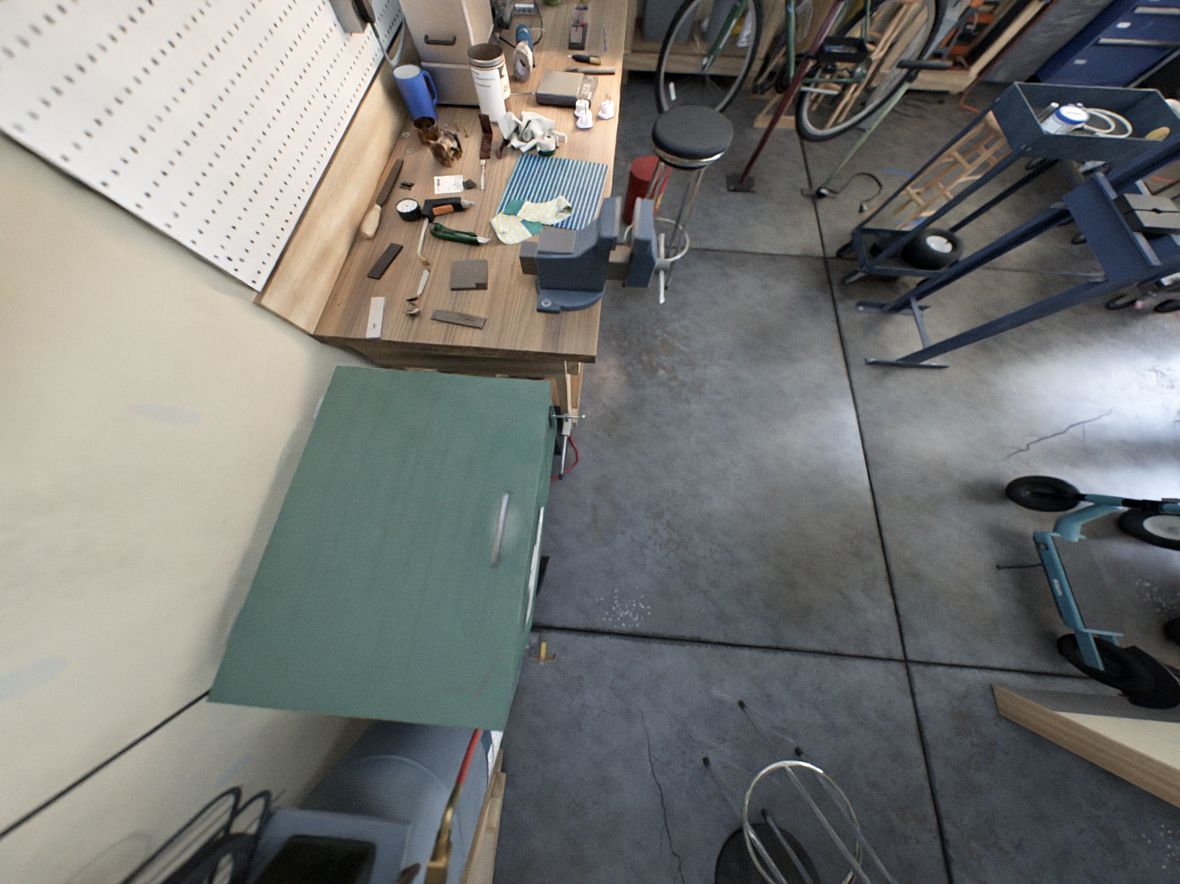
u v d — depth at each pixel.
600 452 1.443
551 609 1.238
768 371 1.582
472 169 0.724
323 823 0.393
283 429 0.557
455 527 0.485
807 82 1.658
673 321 1.676
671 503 1.371
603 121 0.782
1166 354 1.624
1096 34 1.943
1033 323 1.682
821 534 1.332
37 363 0.300
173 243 0.388
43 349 0.303
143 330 0.369
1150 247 0.892
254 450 0.510
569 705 1.139
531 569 0.570
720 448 1.452
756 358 1.605
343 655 0.430
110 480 0.355
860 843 0.846
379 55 0.668
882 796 1.063
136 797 0.406
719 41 1.579
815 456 1.441
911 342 1.640
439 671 0.425
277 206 0.489
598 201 0.690
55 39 0.282
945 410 1.518
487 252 0.644
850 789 1.068
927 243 1.554
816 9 1.829
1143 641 1.212
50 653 0.325
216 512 0.464
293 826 0.391
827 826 0.754
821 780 0.980
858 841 0.849
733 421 1.495
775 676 1.170
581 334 0.582
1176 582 1.279
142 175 0.343
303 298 0.552
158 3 0.342
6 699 0.302
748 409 1.515
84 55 0.298
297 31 0.493
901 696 1.152
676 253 1.499
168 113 0.359
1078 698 1.119
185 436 0.419
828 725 1.124
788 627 1.221
